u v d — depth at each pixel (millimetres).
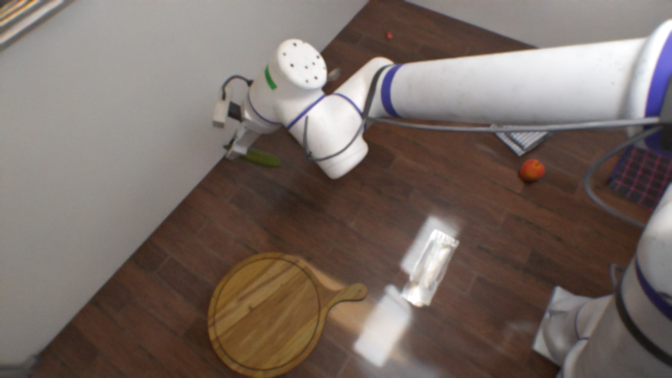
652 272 242
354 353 896
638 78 318
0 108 599
